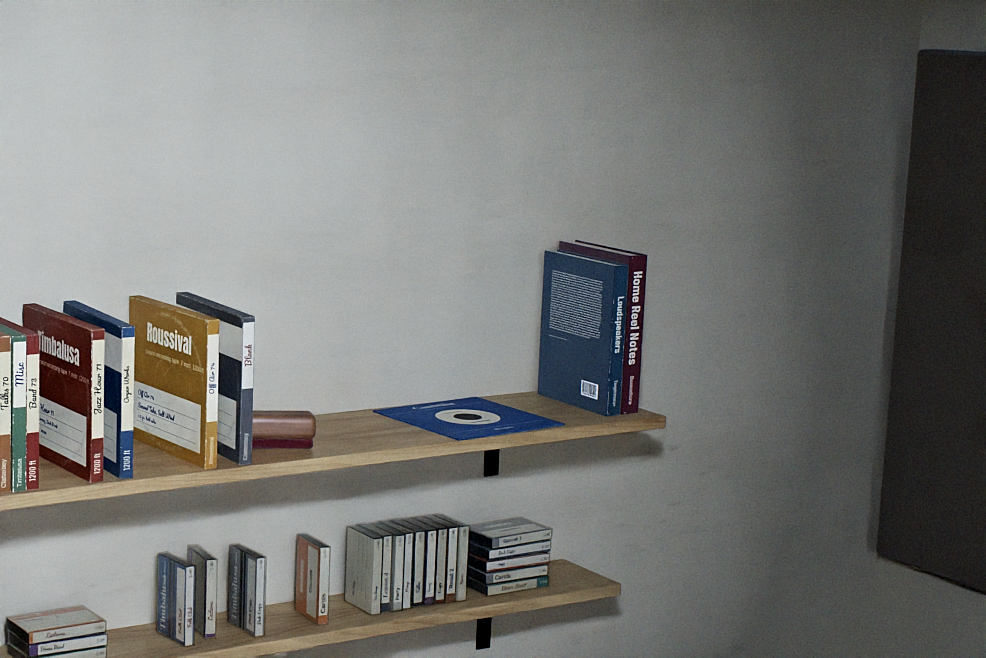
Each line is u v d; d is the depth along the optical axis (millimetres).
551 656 2994
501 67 2772
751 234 3027
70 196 2515
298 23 2618
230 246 2630
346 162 2687
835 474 3192
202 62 2565
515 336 2862
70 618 2535
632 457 2998
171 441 2504
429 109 2731
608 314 2716
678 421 3026
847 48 3048
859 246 3130
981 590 3082
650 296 2960
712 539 3098
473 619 2747
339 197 2691
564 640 3000
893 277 3174
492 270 2824
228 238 2627
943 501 3078
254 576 2606
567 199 2862
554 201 2852
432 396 2816
